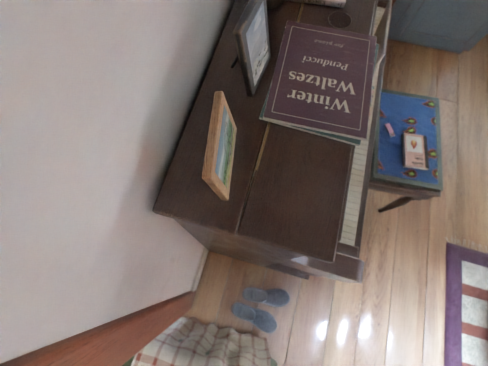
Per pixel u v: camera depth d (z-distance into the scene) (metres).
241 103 0.619
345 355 1.476
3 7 0.190
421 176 1.258
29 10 0.208
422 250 1.660
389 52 2.170
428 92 2.043
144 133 0.452
